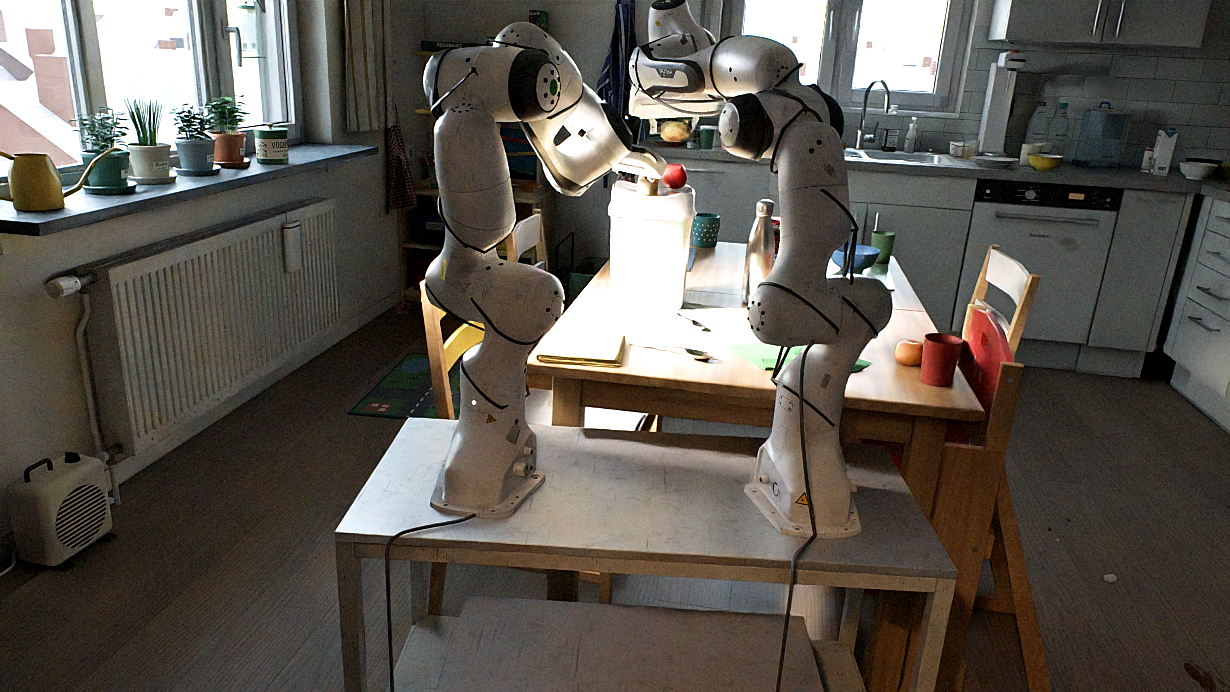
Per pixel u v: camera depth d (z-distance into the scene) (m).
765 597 2.269
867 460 1.669
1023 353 4.114
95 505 2.319
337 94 3.769
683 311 2.058
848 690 1.730
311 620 2.093
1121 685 2.008
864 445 1.733
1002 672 2.032
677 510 1.452
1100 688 1.995
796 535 1.390
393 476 1.518
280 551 2.365
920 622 1.853
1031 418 3.520
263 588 2.205
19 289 2.237
